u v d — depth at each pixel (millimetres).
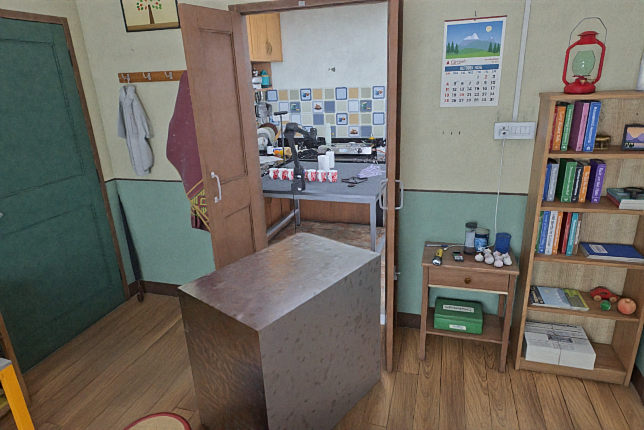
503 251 2350
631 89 2022
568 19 2004
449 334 2412
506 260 2205
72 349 2766
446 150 2367
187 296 1820
